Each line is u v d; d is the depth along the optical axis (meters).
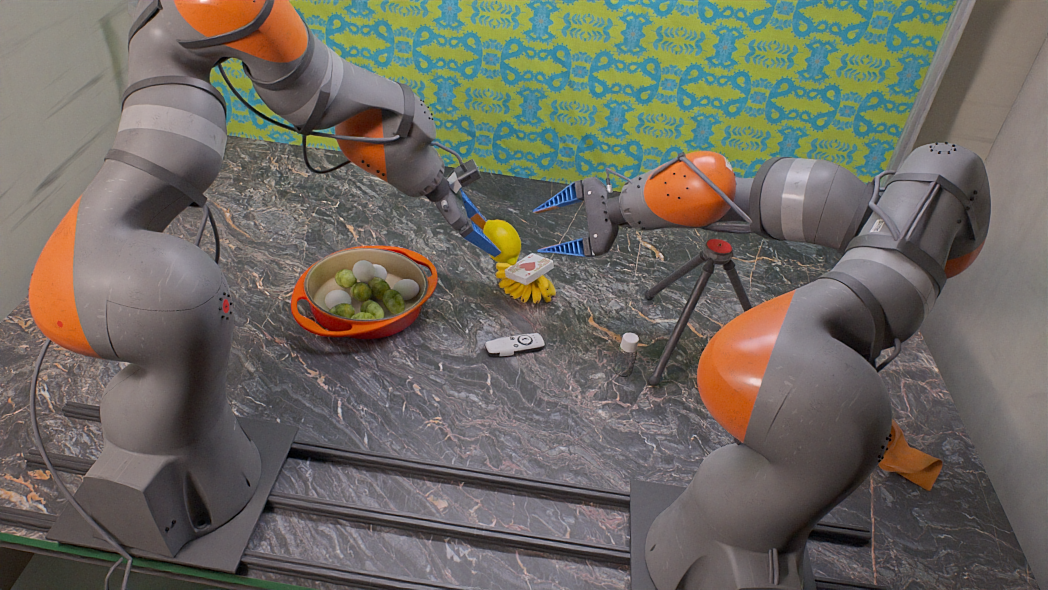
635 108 2.004
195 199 1.038
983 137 2.047
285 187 1.991
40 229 1.661
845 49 1.854
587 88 1.987
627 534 1.254
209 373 1.023
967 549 1.293
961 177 1.060
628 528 1.263
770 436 0.925
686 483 1.350
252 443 1.273
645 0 1.842
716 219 1.362
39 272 0.949
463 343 1.583
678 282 1.832
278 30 1.085
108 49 1.829
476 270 1.788
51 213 1.694
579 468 1.353
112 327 0.928
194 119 1.009
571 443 1.398
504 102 2.035
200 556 1.115
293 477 1.276
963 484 1.410
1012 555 1.291
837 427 0.886
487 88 2.017
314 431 1.359
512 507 1.274
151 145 0.981
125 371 1.092
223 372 1.067
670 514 1.167
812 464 0.912
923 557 1.272
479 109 2.054
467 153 2.134
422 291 1.641
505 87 2.010
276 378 1.451
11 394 1.351
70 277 0.927
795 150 2.020
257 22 1.048
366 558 1.171
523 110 2.042
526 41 1.933
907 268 1.016
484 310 1.675
